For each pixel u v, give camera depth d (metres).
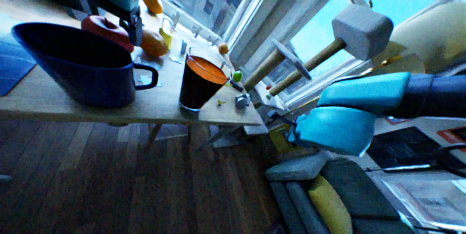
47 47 0.119
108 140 0.647
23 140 0.485
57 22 0.203
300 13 0.739
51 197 0.448
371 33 0.445
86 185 0.514
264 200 1.050
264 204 1.025
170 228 0.592
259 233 0.849
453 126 1.761
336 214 0.722
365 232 0.880
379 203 0.861
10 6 0.174
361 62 0.808
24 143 0.482
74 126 0.599
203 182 0.822
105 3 0.161
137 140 0.730
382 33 0.439
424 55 0.478
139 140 0.736
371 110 0.147
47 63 0.101
